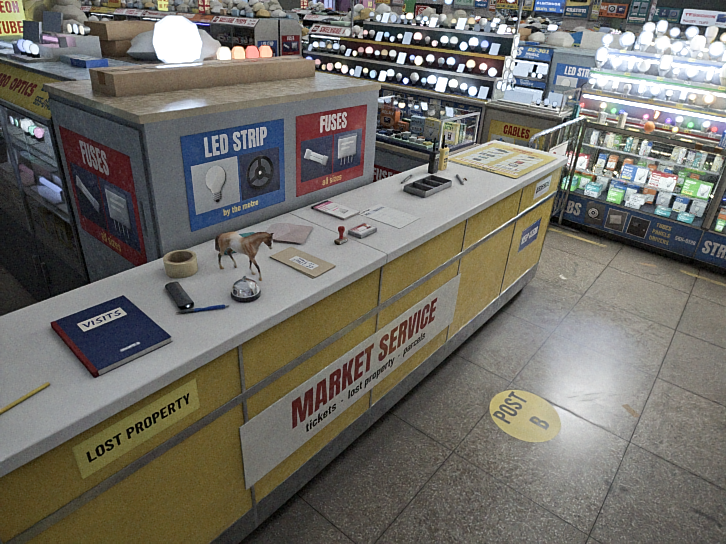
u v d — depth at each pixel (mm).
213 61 1934
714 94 3590
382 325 1854
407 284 1898
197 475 1317
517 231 2725
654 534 1795
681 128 3717
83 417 956
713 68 3593
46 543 1006
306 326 1475
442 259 2071
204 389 1226
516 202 2549
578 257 3879
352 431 1964
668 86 3815
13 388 1006
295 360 1484
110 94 1575
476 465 2048
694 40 3667
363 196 2134
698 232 3740
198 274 1468
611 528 1812
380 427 2208
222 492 1432
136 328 1191
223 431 1340
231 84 1871
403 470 2007
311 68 2159
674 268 3805
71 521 1039
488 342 2819
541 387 2501
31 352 1110
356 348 1750
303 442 1689
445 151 2492
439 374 2550
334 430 1846
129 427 1079
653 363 2722
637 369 2668
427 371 2380
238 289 1339
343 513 1819
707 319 3164
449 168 2580
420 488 1935
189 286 1406
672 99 3830
